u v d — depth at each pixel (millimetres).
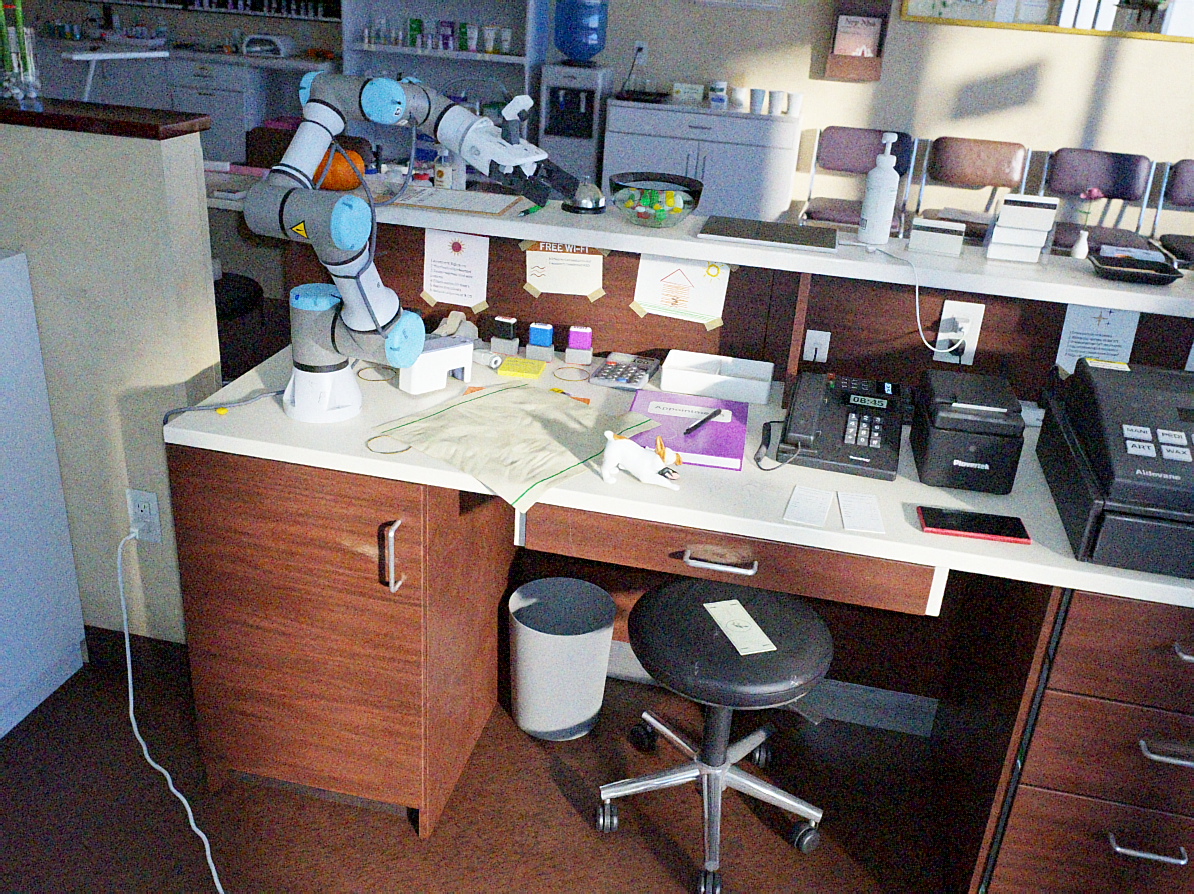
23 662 2146
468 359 1939
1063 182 5232
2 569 2048
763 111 5285
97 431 2112
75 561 2257
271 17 5924
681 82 5594
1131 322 1893
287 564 1759
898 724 2320
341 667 1819
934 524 1548
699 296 2044
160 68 5737
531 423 1795
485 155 1586
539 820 2020
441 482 1633
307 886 1845
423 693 1806
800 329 1880
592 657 2155
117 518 2187
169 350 2002
